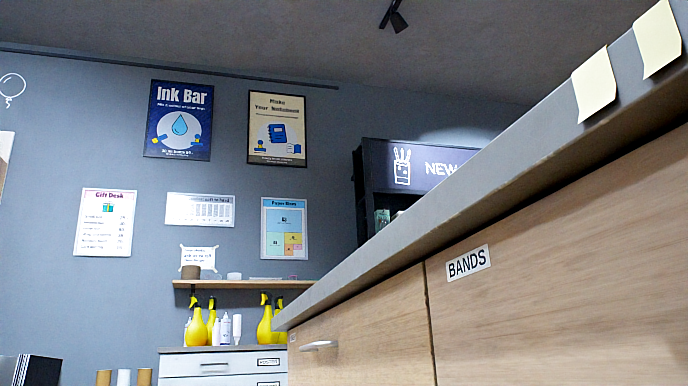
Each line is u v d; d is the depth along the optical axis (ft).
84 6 9.867
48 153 10.183
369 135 12.605
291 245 10.973
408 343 1.645
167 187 10.652
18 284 9.196
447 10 10.512
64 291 9.380
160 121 11.108
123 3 9.848
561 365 0.943
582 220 0.911
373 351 1.971
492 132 13.816
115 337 9.358
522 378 1.055
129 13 10.128
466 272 1.304
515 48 11.897
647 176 0.779
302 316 3.130
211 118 11.471
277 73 12.436
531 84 13.483
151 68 11.522
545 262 1.004
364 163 10.943
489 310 1.192
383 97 13.154
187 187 10.778
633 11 10.787
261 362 7.698
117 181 10.390
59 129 10.419
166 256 10.146
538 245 1.029
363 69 12.449
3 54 10.632
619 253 0.824
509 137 0.985
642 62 0.685
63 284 9.417
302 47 11.487
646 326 0.766
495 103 14.231
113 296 9.597
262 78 12.228
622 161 0.828
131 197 10.338
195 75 11.787
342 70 12.447
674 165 0.734
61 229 9.747
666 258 0.739
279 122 11.968
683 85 0.654
